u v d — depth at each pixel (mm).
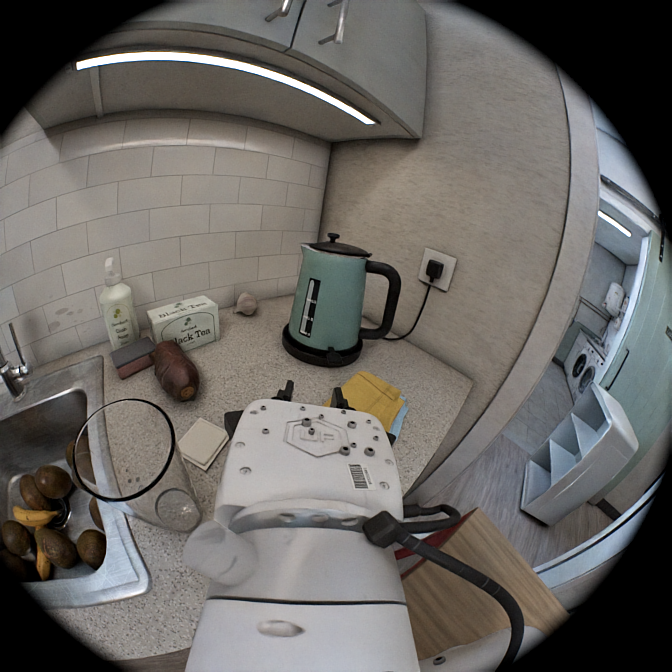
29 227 160
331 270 383
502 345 406
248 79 191
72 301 316
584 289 2049
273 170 499
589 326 2101
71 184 195
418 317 536
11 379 169
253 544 55
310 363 456
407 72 211
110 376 333
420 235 486
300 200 607
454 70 179
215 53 100
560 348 2754
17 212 116
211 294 581
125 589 79
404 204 484
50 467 192
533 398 1875
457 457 541
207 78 165
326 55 139
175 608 88
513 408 396
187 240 462
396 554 406
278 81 205
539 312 318
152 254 419
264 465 100
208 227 481
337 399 214
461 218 393
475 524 226
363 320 672
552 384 2193
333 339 439
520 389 377
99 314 381
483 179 313
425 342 565
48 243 216
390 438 173
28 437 192
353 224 619
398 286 398
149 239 396
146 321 482
